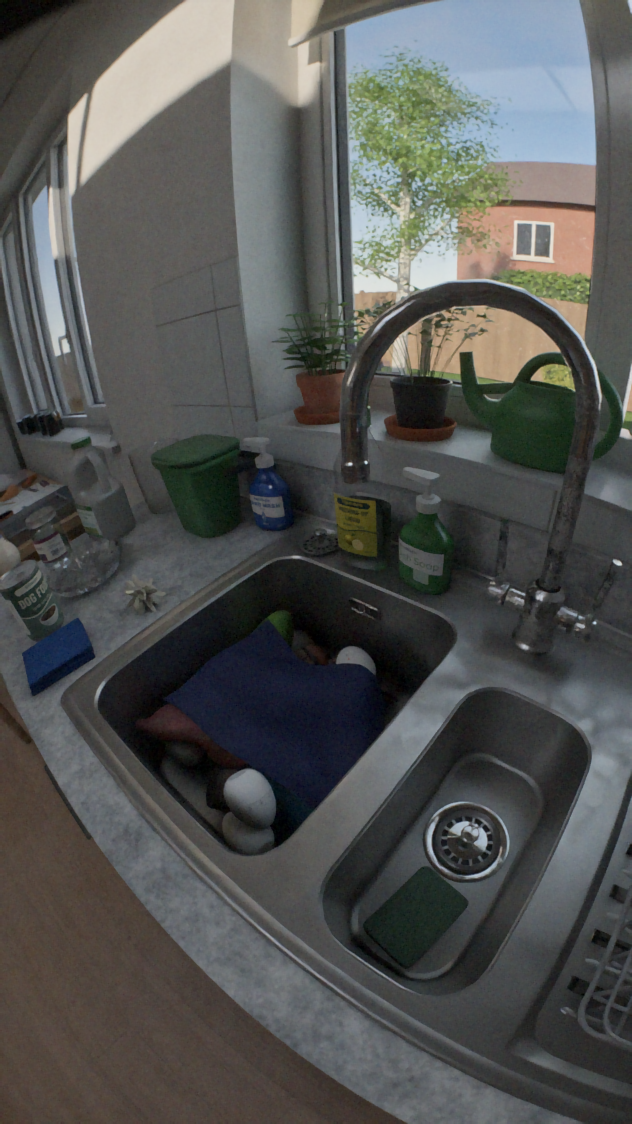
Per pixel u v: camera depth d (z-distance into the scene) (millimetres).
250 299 553
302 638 715
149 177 407
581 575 512
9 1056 547
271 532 721
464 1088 190
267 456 646
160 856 323
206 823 522
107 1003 782
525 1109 170
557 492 477
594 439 316
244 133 315
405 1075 200
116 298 691
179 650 564
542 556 532
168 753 563
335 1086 689
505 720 480
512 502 524
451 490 570
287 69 234
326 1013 237
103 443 1139
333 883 330
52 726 421
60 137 405
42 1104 465
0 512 1446
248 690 565
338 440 629
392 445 576
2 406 1804
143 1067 661
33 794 1257
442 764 476
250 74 214
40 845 1115
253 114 291
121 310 710
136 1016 772
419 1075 200
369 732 529
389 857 438
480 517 555
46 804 1234
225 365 654
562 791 428
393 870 429
